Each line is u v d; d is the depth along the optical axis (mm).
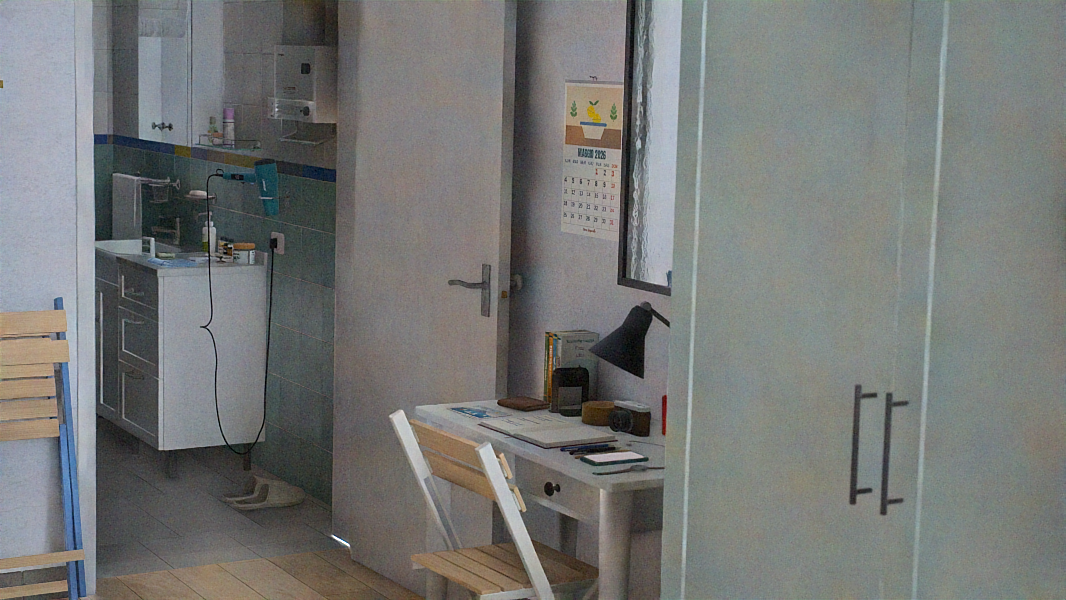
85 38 5320
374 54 5675
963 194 2787
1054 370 2642
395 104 5574
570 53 4956
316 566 5913
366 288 5799
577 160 4932
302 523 6450
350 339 6097
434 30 5346
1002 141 2712
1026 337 2687
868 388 2984
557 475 4209
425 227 5450
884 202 2931
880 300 2949
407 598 5589
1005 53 2699
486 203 5141
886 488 2898
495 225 5105
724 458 3352
